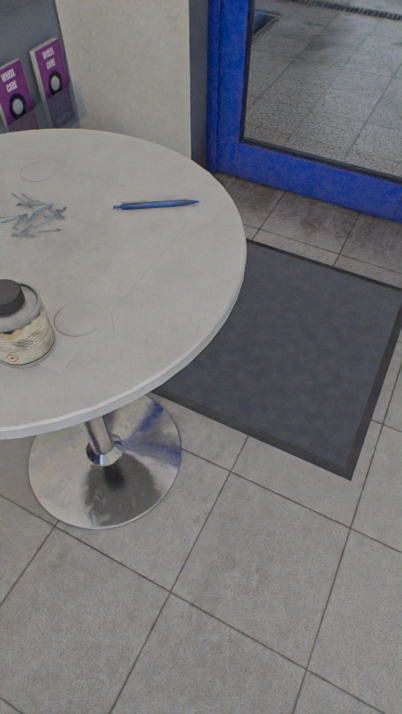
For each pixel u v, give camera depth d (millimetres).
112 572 1113
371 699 970
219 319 613
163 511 1202
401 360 1499
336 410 1380
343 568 1122
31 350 541
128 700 966
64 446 1286
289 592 1090
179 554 1139
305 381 1442
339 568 1122
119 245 697
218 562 1129
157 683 983
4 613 1060
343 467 1273
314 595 1086
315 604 1075
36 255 683
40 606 1069
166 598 1081
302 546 1152
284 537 1165
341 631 1043
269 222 1922
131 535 1165
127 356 573
